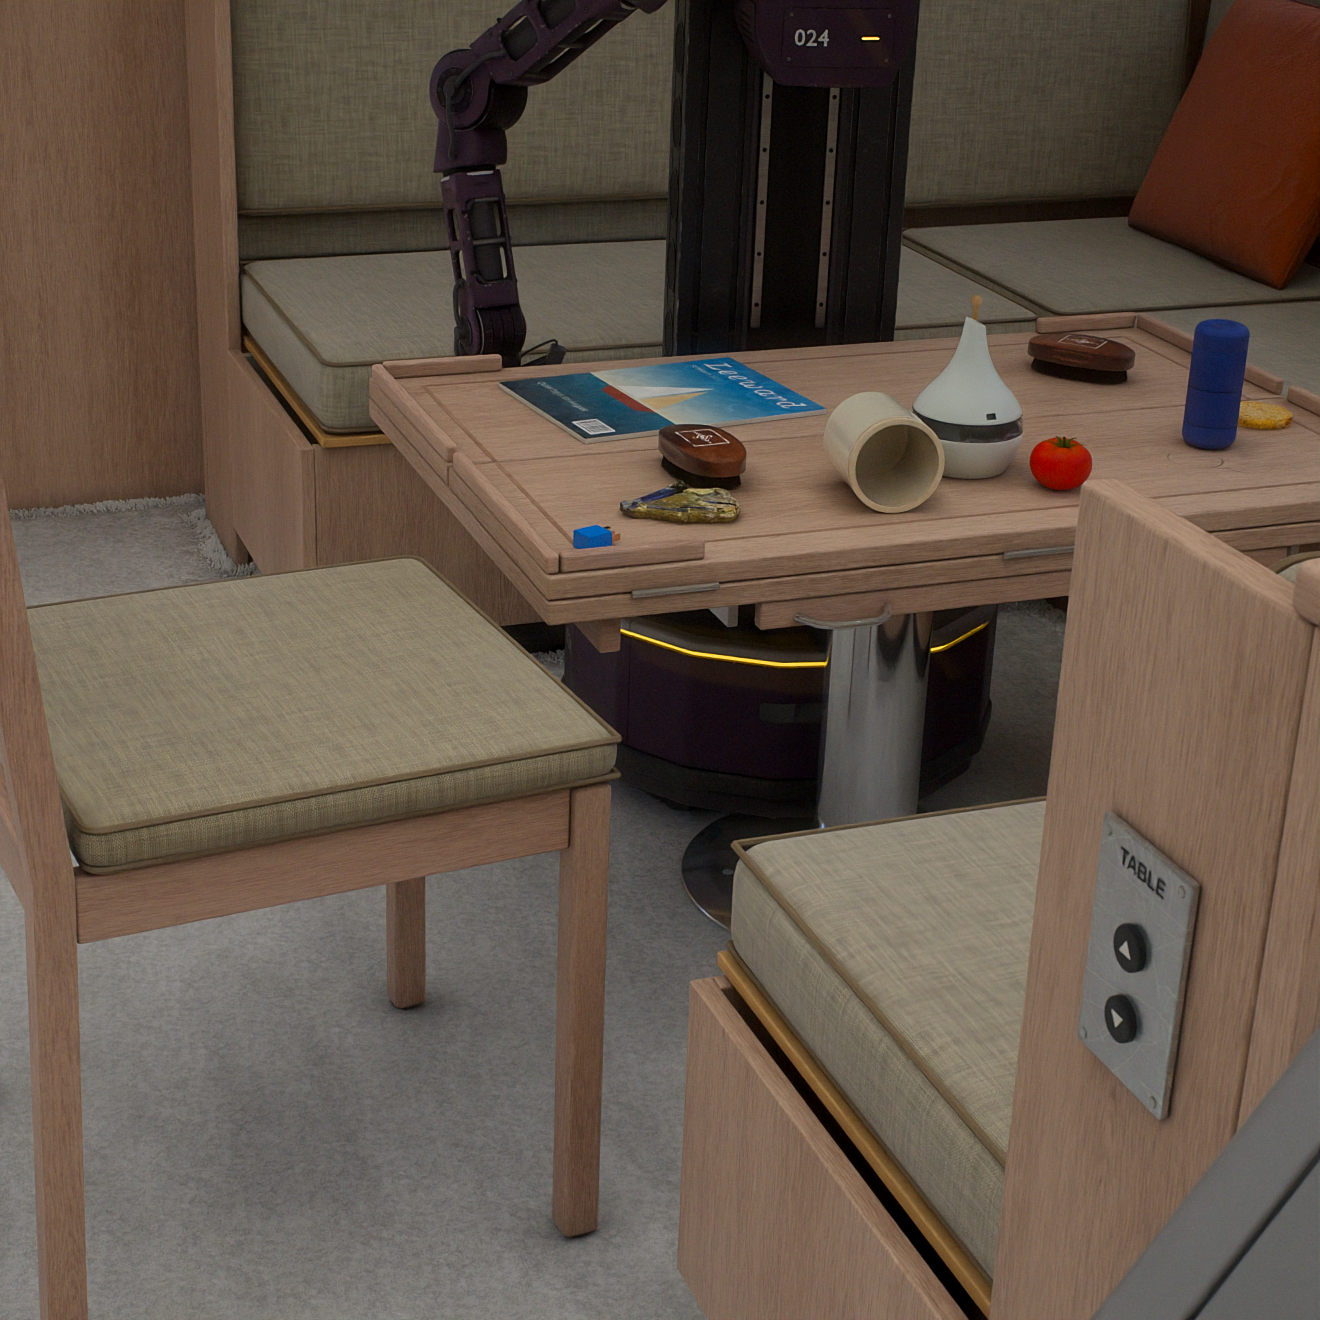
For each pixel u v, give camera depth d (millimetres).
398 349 2917
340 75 3291
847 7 2446
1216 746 1067
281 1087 2201
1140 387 2590
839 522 2148
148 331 3581
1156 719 1112
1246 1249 823
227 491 3416
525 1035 2299
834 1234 1554
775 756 2630
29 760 1622
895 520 2158
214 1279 1940
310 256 3414
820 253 2730
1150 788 1124
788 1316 1649
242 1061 2239
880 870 1696
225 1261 1962
